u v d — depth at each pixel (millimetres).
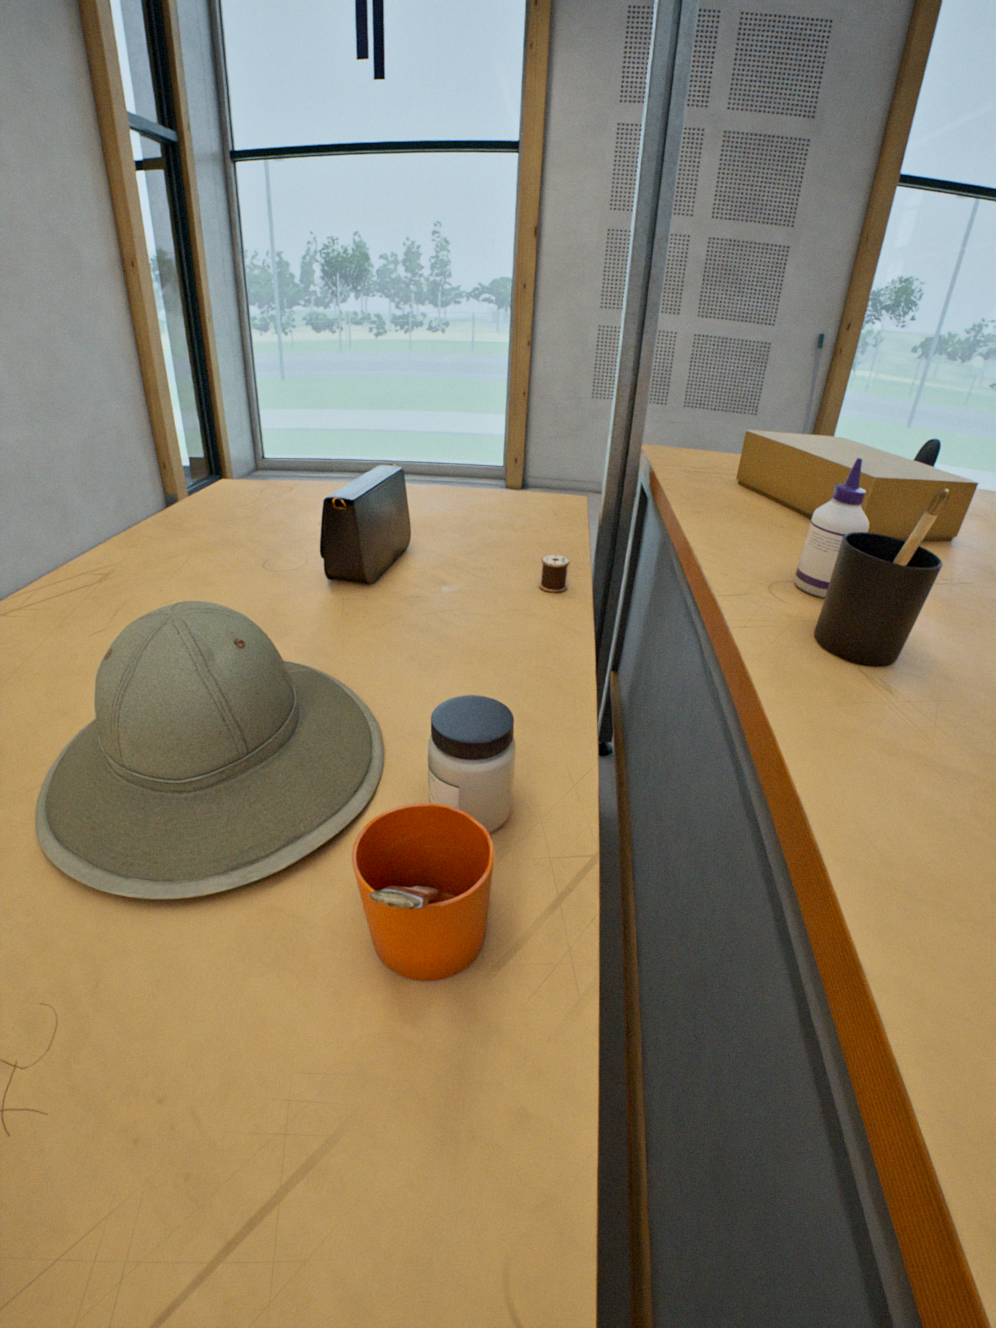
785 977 370
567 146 2937
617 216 3118
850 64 2529
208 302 3402
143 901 406
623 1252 711
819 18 2437
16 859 425
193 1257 230
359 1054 326
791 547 733
